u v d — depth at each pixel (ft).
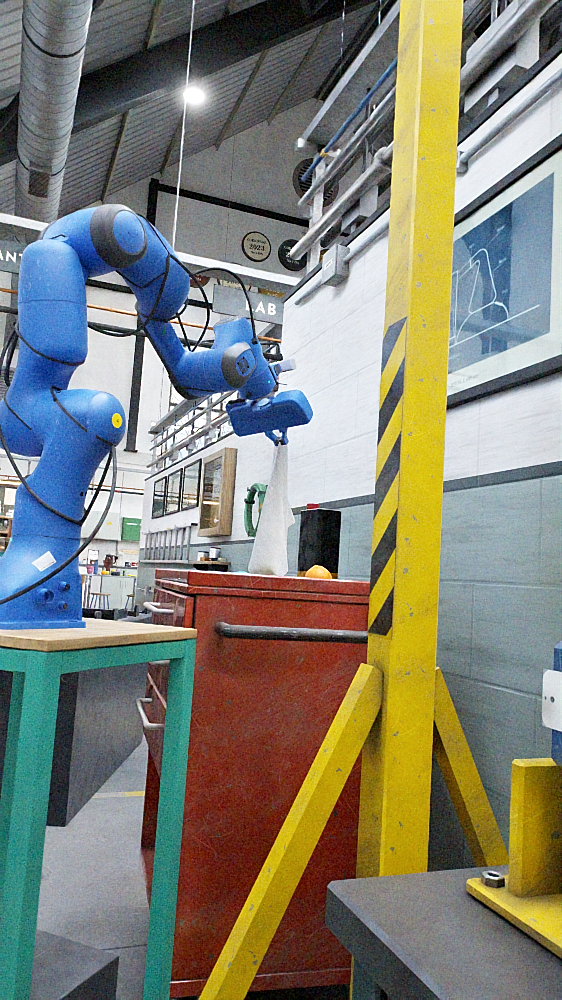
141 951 5.603
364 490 7.576
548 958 1.750
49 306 3.864
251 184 52.550
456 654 5.802
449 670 5.869
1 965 3.020
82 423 3.785
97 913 6.170
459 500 5.972
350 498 7.866
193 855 4.399
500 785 5.162
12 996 2.981
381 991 1.935
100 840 7.816
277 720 4.602
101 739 9.545
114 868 7.113
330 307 8.905
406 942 1.783
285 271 52.977
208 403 24.336
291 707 4.632
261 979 4.439
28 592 3.645
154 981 3.983
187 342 5.320
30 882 3.060
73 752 8.281
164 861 4.049
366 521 7.466
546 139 5.392
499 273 5.699
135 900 6.457
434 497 3.739
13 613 3.572
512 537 5.306
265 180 52.970
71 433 3.809
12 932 3.018
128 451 47.772
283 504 5.781
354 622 4.790
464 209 6.186
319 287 9.306
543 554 4.986
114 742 10.308
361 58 8.758
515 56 6.079
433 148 3.905
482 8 7.097
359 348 8.026
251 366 5.142
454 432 6.137
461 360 6.071
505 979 1.642
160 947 3.994
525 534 5.178
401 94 4.080
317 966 4.533
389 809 3.514
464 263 6.173
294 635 4.386
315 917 4.556
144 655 3.793
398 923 1.881
